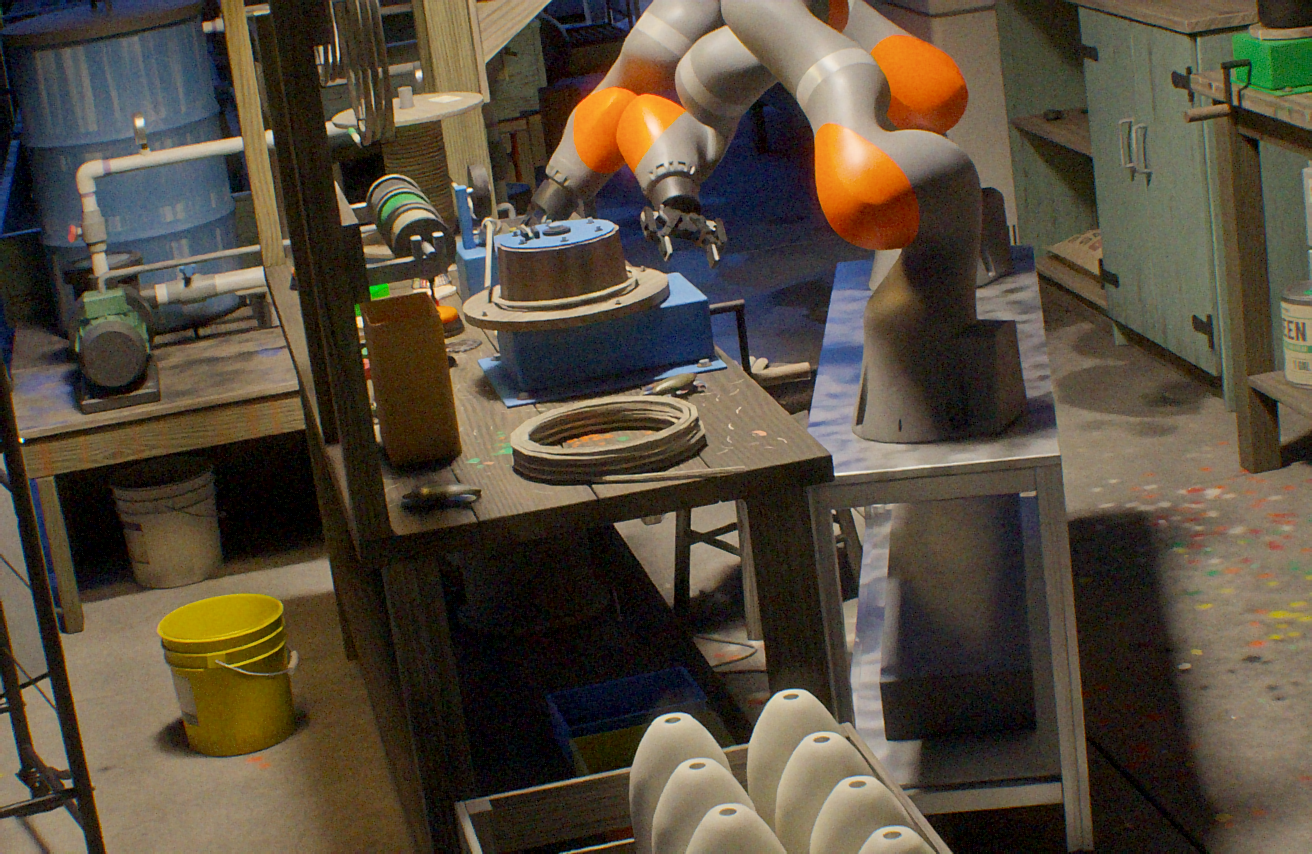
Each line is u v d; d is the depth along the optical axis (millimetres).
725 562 5497
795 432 3511
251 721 4792
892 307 3898
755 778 3118
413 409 3591
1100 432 6020
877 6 7748
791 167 9598
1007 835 4072
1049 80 7214
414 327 3563
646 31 4576
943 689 4081
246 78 4944
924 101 4640
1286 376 5429
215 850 4404
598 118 4569
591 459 3405
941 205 3842
